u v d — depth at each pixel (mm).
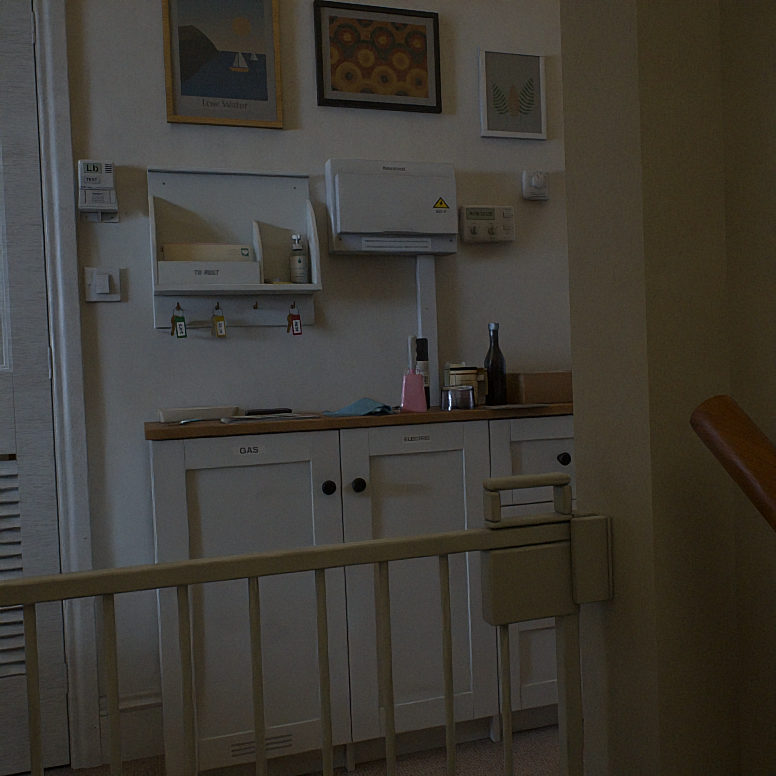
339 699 1846
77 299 1921
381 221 2072
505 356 2298
